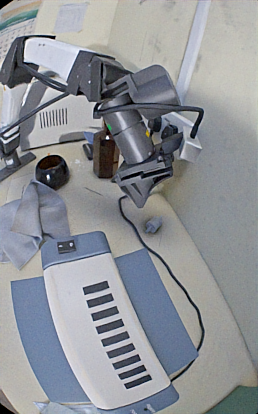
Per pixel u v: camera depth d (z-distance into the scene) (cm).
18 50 8.9
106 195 41.0
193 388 11.4
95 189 41.7
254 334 16.4
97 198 39.7
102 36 53.5
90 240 23.6
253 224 20.0
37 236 25.9
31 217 27.7
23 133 43.1
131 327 16.1
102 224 34.7
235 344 18.0
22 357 10.5
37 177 35.0
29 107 37.0
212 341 19.5
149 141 21.4
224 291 27.2
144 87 14.5
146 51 32.7
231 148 21.5
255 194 19.0
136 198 29.2
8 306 16.6
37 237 27.2
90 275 19.9
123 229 35.0
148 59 33.6
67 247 21.0
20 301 16.3
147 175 23.3
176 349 16.4
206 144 26.8
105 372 10.5
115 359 12.3
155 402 7.0
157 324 19.5
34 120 42.1
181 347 16.7
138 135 19.9
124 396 7.8
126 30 36.7
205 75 20.1
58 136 52.8
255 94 13.0
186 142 16.6
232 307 24.4
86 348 12.5
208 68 18.6
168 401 7.1
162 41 24.7
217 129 23.1
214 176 26.9
